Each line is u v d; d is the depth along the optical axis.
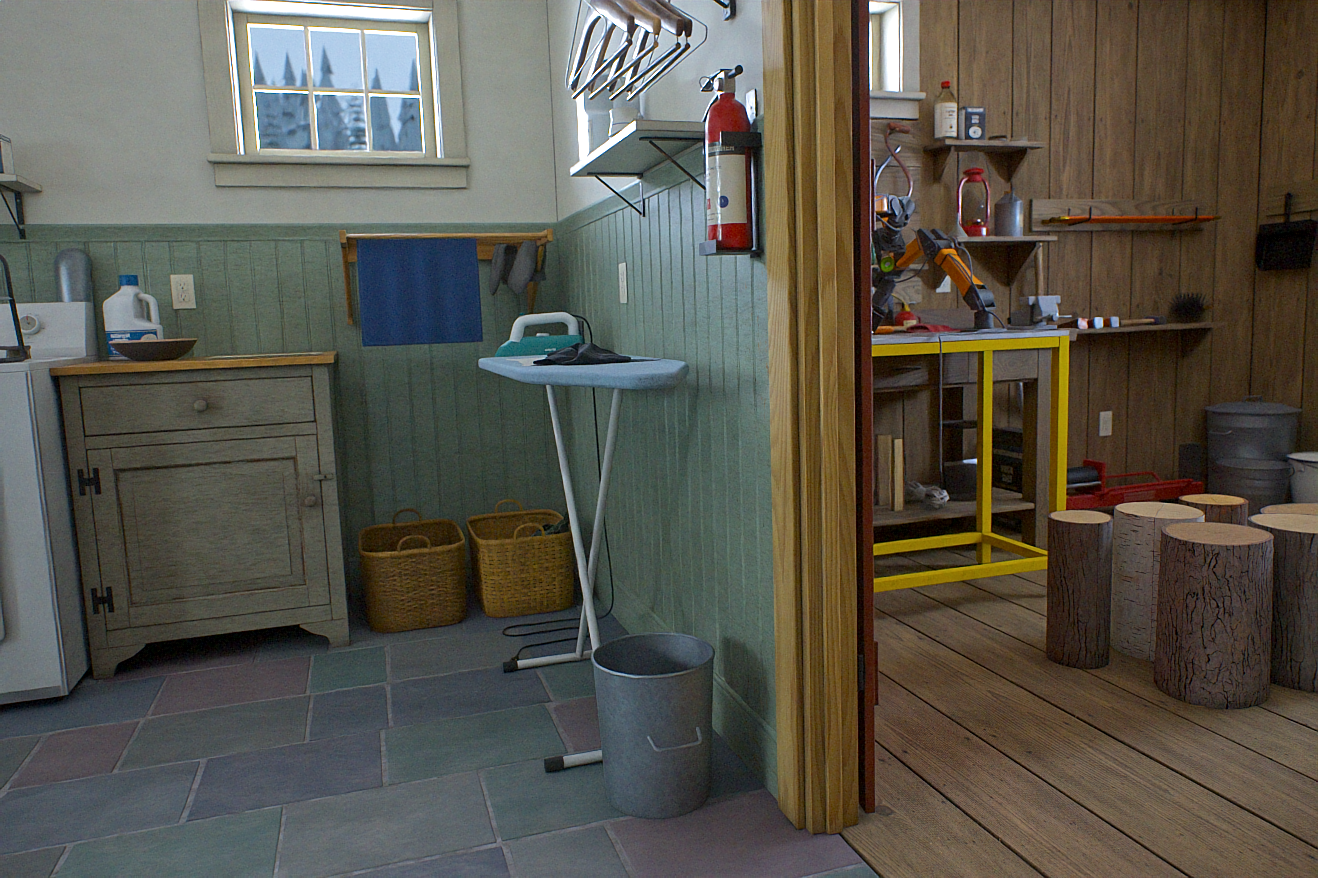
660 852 1.722
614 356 2.108
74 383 2.585
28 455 2.410
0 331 2.840
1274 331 4.545
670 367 1.853
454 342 3.124
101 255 3.077
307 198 3.254
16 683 2.458
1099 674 2.470
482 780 2.020
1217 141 4.463
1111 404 4.434
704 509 2.198
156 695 2.558
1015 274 4.115
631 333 2.678
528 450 3.589
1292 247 4.392
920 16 3.907
